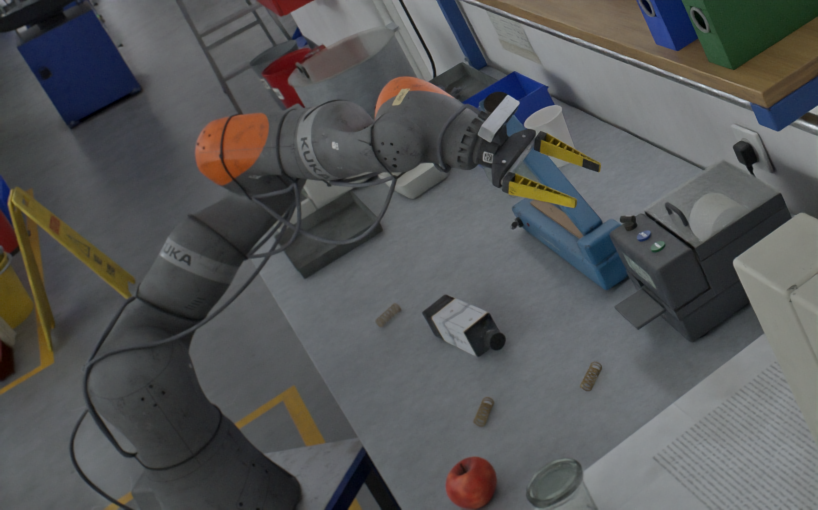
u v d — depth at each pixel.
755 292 1.204
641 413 1.920
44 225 5.068
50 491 4.097
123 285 5.272
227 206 2.334
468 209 2.817
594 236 2.250
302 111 2.258
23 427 4.595
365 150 2.111
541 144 2.164
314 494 2.385
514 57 3.399
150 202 6.326
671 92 2.509
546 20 1.820
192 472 2.255
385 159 2.102
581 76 2.969
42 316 5.092
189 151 6.844
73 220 6.546
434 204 2.913
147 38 9.973
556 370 2.112
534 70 3.295
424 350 2.338
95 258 5.255
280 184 2.341
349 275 2.749
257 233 2.333
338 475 2.411
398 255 2.744
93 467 4.130
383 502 2.513
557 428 1.968
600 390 2.013
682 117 2.531
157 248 5.708
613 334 2.143
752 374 1.898
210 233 2.276
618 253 2.153
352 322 2.548
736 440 1.779
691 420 1.857
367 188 3.159
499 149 2.122
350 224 2.994
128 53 9.742
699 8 1.419
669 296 1.990
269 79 6.459
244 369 4.336
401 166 2.109
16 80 10.502
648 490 1.757
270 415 3.990
